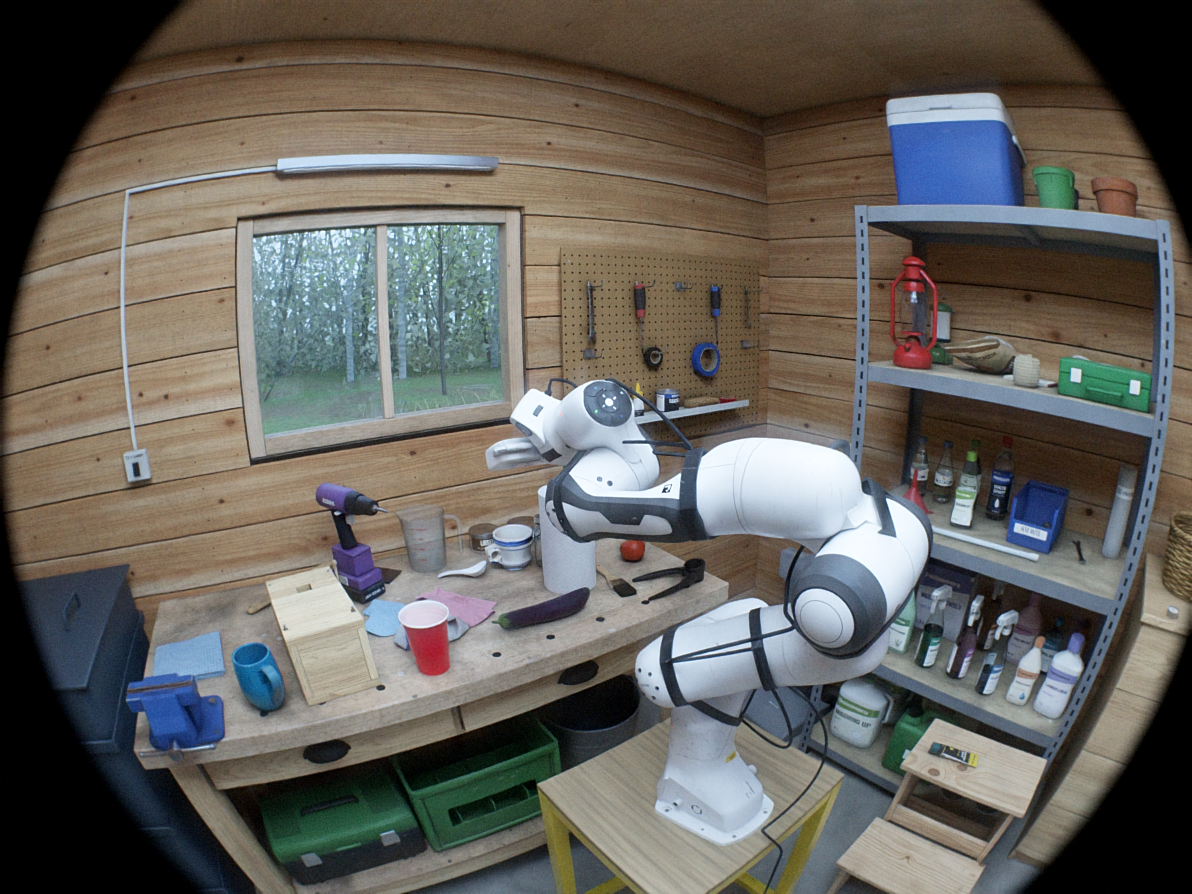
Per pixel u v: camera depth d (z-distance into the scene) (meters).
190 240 0.958
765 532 0.586
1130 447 1.002
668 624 1.183
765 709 1.880
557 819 0.888
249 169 0.996
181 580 1.069
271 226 1.101
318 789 1.035
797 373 2.054
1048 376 1.227
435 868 1.009
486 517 1.578
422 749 1.417
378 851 0.970
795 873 0.909
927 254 1.508
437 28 1.096
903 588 0.483
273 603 0.859
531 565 1.391
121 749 0.556
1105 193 0.805
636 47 1.319
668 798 0.818
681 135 1.715
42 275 0.694
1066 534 1.166
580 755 1.309
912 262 1.245
